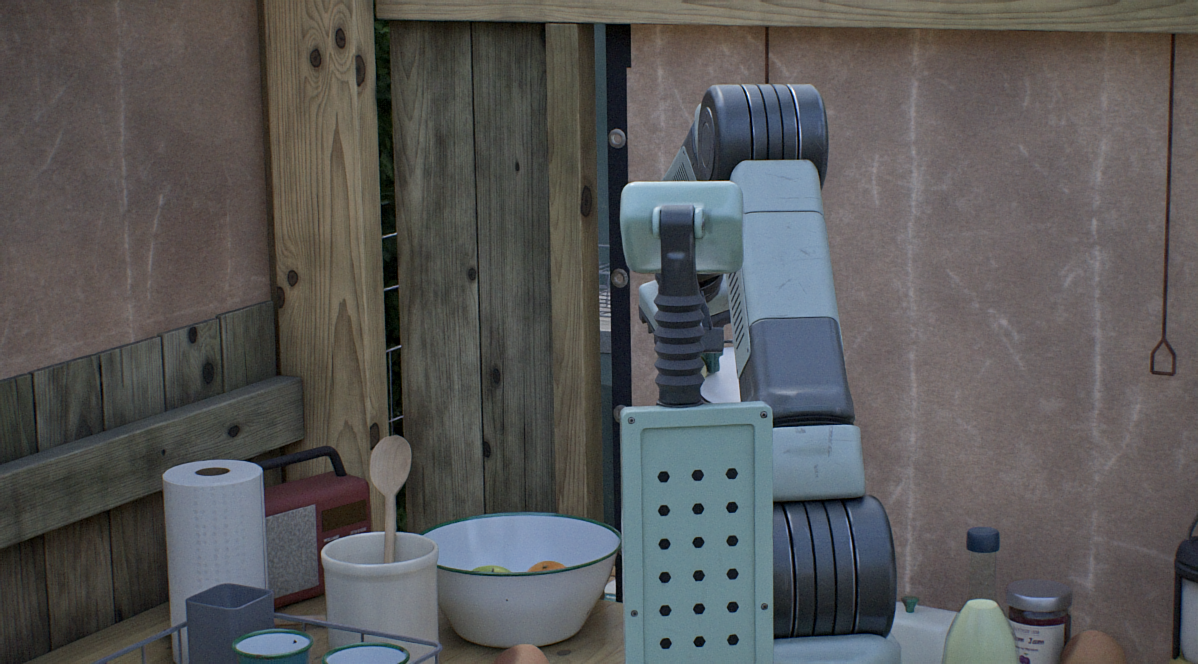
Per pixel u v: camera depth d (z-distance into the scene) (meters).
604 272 4.682
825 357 1.806
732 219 1.650
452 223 3.025
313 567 2.928
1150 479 2.637
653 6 2.786
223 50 3.007
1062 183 2.624
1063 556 2.707
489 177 2.983
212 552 2.651
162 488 2.860
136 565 2.893
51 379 2.730
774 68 2.778
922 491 2.782
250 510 2.666
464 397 3.066
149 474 2.836
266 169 3.100
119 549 2.861
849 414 1.791
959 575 2.778
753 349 1.809
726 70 2.811
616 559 3.019
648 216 1.655
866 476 2.816
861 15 2.653
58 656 2.742
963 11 2.591
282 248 3.077
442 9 2.937
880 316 2.768
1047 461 2.695
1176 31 2.475
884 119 2.719
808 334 1.812
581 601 2.720
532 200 2.957
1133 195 2.586
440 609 2.774
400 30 3.011
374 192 3.023
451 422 3.084
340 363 3.063
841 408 1.788
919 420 2.767
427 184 3.033
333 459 2.980
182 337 2.935
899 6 2.628
